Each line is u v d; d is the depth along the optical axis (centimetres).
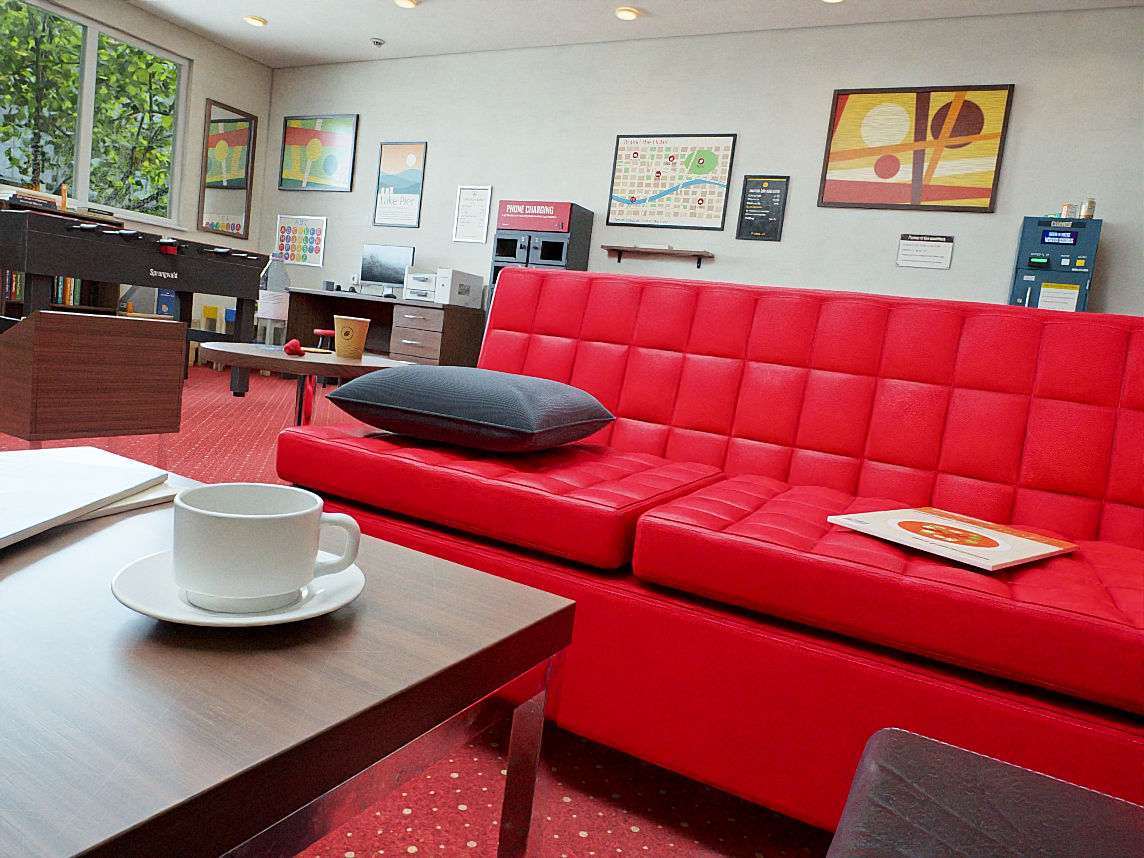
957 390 128.8
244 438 337.5
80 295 572.7
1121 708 72.1
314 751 33.3
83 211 543.7
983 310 128.8
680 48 513.5
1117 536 115.2
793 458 138.7
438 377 121.6
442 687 41.2
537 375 163.8
